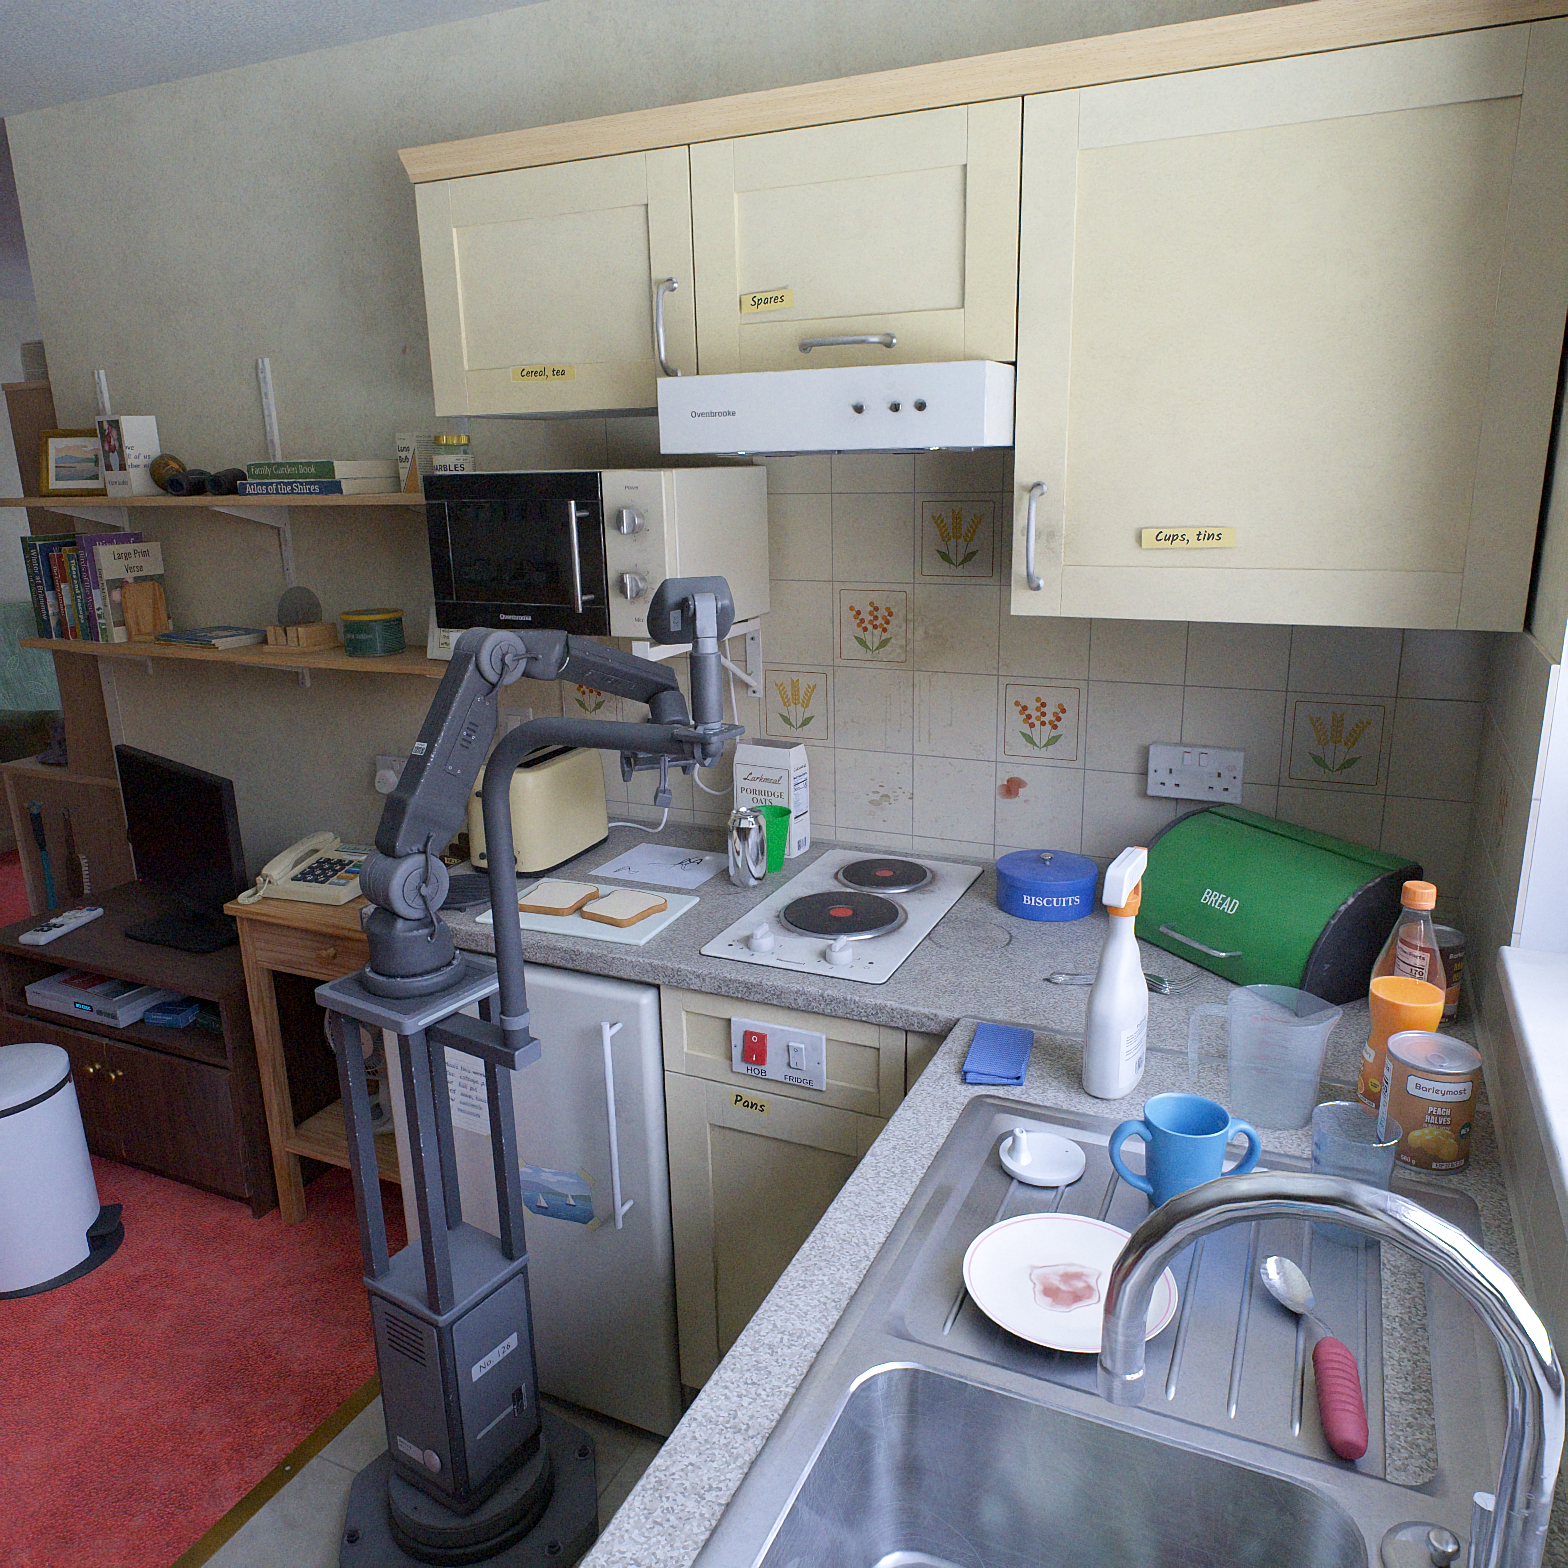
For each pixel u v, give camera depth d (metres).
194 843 2.636
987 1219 1.141
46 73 2.405
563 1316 1.978
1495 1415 0.888
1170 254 1.495
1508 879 1.369
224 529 2.721
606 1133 1.837
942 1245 1.105
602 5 2.047
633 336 1.830
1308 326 1.451
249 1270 2.444
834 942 1.694
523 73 2.139
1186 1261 1.076
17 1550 1.820
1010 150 1.535
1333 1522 0.821
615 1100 1.813
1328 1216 0.570
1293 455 1.492
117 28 2.169
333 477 2.283
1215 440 1.525
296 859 2.514
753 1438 0.887
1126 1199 1.167
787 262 1.702
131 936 2.721
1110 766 1.994
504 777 1.377
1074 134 1.500
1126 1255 0.625
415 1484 1.778
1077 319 1.559
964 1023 1.525
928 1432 0.960
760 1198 1.790
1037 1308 1.010
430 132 2.248
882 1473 0.965
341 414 2.499
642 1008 1.749
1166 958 1.706
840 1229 1.125
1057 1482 0.919
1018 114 1.521
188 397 2.668
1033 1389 0.924
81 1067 2.717
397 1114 2.027
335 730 2.729
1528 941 1.301
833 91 1.590
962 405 1.514
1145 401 1.548
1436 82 1.334
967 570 2.014
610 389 1.860
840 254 1.667
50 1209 2.386
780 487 2.119
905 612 2.078
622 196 1.774
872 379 1.554
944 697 2.086
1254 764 1.896
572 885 1.989
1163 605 1.594
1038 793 2.058
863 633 2.121
